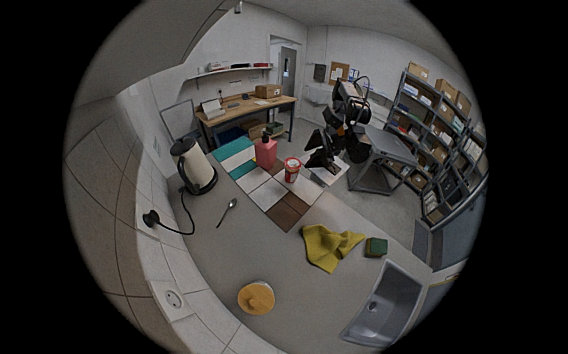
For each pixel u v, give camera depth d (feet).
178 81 3.172
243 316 0.526
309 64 7.268
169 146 3.436
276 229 1.260
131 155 0.709
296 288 0.781
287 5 2.439
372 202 4.531
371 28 2.325
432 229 2.332
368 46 3.501
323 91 7.655
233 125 6.685
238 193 1.593
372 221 3.855
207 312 0.359
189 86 3.676
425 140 3.418
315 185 1.713
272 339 0.324
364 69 4.785
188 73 3.272
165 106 3.347
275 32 4.287
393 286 0.666
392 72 3.499
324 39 5.001
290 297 0.710
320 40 5.303
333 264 0.924
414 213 3.609
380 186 5.194
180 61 0.724
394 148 3.409
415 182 4.434
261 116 7.858
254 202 1.503
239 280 0.824
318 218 1.350
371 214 4.098
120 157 0.491
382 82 4.421
